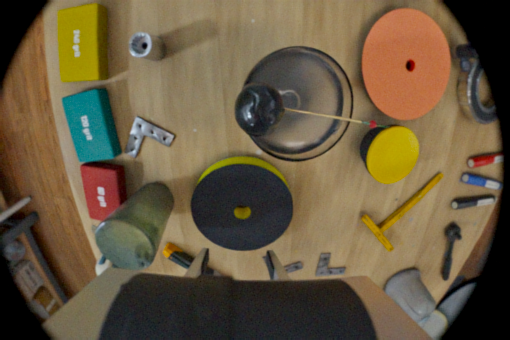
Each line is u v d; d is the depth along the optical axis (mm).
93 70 242
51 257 1582
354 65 264
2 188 1319
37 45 951
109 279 83
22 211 1398
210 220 318
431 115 285
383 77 249
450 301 1203
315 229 362
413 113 265
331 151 310
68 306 61
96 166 297
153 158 314
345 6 235
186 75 271
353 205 345
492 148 303
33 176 1274
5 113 1094
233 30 250
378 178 270
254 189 298
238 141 305
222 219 317
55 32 239
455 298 1170
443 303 1256
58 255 1565
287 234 366
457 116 284
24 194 1335
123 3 232
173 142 305
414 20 218
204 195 302
